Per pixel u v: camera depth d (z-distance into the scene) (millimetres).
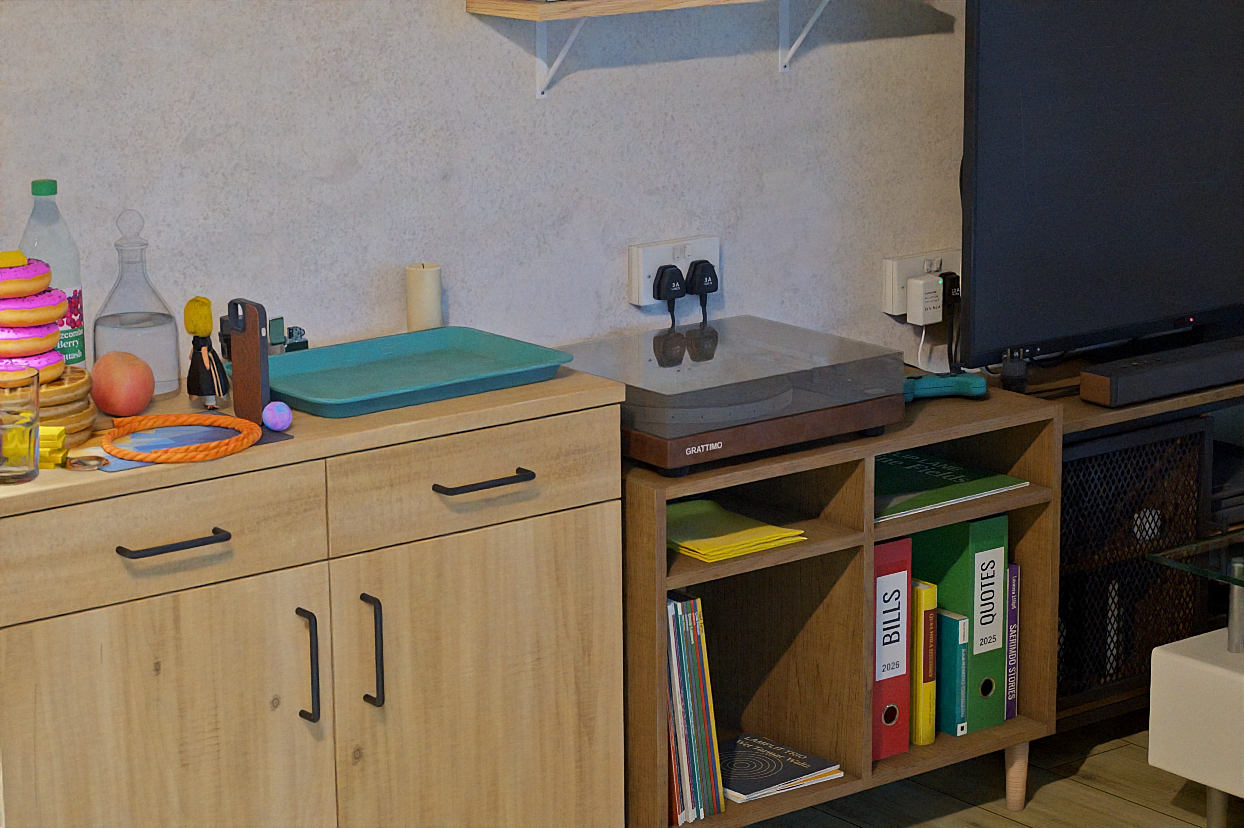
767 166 4622
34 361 3639
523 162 4343
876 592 4349
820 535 4236
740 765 4359
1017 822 4545
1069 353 5057
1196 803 4614
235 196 4064
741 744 4445
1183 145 4841
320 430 3744
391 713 3845
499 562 3908
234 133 4047
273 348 4142
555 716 4009
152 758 3641
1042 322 4716
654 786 4105
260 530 3678
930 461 4606
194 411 3848
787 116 4629
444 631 3874
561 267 4417
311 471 3708
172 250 4020
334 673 3782
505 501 3897
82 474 3547
